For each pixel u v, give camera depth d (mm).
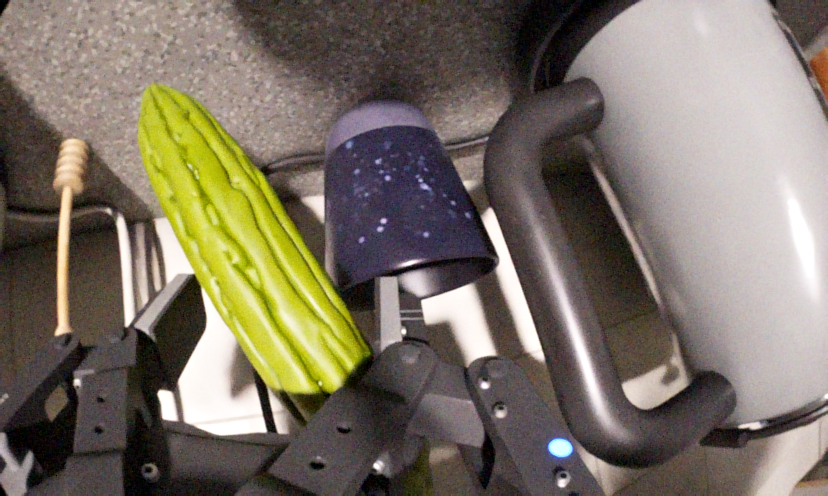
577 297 139
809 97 109
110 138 181
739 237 126
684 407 132
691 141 136
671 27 132
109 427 56
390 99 229
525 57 199
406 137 213
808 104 108
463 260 254
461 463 283
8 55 95
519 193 149
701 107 130
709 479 335
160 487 54
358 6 160
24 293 221
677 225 149
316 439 64
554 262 142
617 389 131
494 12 181
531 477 64
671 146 143
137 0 114
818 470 406
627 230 189
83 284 244
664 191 151
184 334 117
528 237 146
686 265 149
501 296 337
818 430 444
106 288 250
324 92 211
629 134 160
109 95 153
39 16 90
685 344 160
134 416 66
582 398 130
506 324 330
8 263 221
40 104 132
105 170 203
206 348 262
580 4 158
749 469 356
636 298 378
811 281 105
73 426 78
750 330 124
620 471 313
